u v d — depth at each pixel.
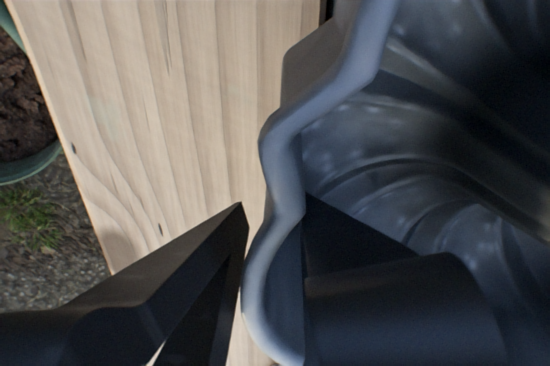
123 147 0.170
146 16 0.140
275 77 0.161
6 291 1.290
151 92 0.157
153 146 0.172
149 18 0.141
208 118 0.167
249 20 0.146
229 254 0.105
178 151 0.175
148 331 0.067
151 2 0.138
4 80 0.667
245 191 0.195
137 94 0.157
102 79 0.151
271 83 0.162
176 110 0.163
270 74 0.160
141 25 0.142
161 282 0.073
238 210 0.114
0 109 0.679
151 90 0.157
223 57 0.153
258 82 0.161
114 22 0.140
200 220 0.203
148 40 0.145
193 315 0.095
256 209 0.204
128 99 0.158
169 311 0.073
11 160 0.758
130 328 0.062
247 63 0.156
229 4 0.142
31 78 0.673
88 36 0.141
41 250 1.208
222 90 0.161
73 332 0.051
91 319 0.055
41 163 0.722
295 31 0.151
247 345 0.283
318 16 0.149
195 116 0.166
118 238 0.202
